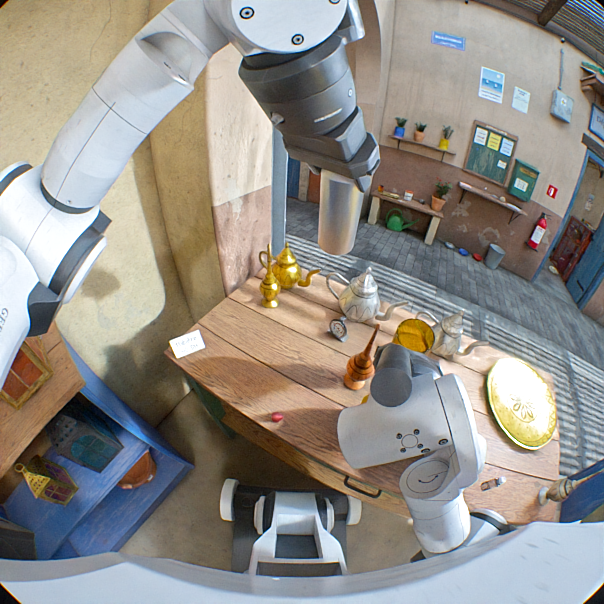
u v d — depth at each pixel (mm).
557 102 1075
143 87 91
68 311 535
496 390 540
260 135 630
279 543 331
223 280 786
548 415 446
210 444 1066
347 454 186
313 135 198
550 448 367
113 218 591
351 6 87
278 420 476
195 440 1069
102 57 283
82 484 430
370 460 179
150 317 874
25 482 306
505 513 276
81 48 211
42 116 245
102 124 97
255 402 522
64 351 393
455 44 1432
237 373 576
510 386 545
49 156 95
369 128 2355
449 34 1373
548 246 2155
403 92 2187
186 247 792
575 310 2143
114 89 83
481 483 353
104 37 240
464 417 149
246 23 66
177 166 589
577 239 2525
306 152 246
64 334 534
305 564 238
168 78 94
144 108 105
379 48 1657
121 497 663
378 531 760
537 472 328
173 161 585
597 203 2036
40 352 355
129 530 558
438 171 2581
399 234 3083
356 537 745
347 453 186
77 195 125
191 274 878
